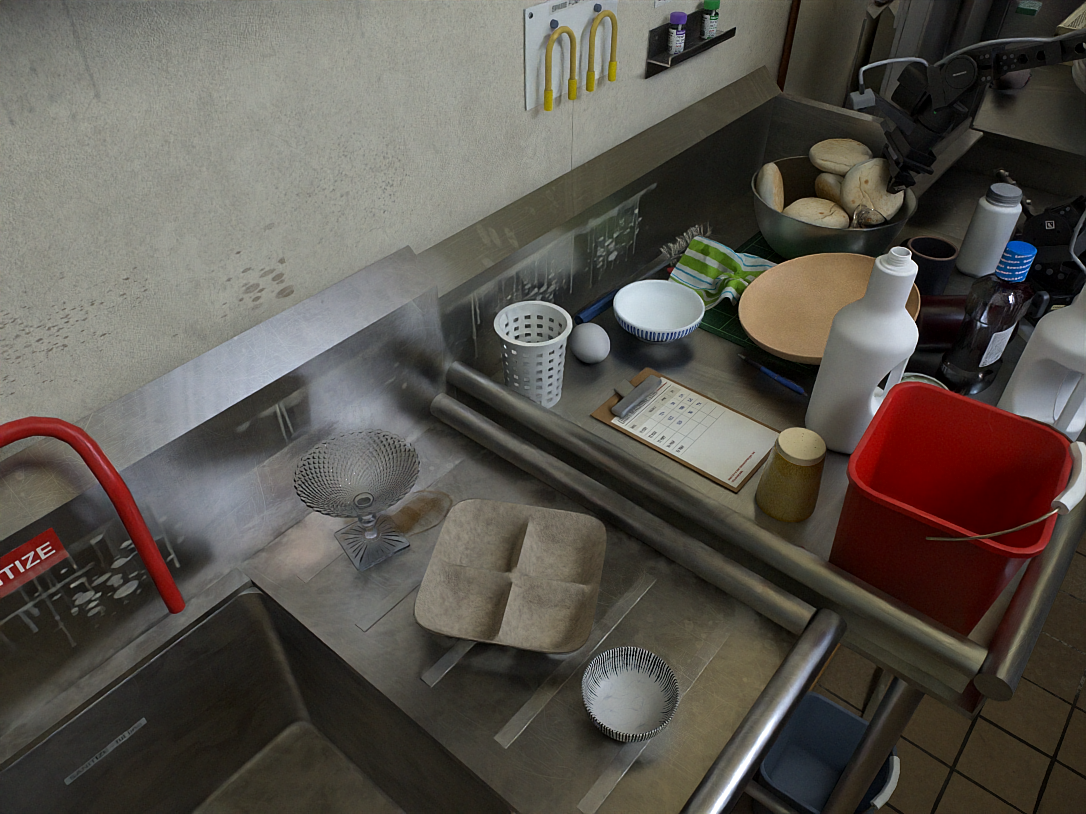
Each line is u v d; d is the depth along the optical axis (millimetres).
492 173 1224
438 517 1121
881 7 1567
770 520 1101
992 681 851
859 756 1180
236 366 950
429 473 1182
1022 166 2076
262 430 989
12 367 794
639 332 1346
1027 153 2046
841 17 1981
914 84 1420
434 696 922
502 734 887
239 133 875
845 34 2045
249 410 960
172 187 842
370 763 1142
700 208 1667
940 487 1074
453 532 1061
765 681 937
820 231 1440
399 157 1066
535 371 1208
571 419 1251
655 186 1483
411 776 1033
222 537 1014
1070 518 1006
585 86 1310
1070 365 1068
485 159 1198
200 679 1050
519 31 1139
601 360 1328
